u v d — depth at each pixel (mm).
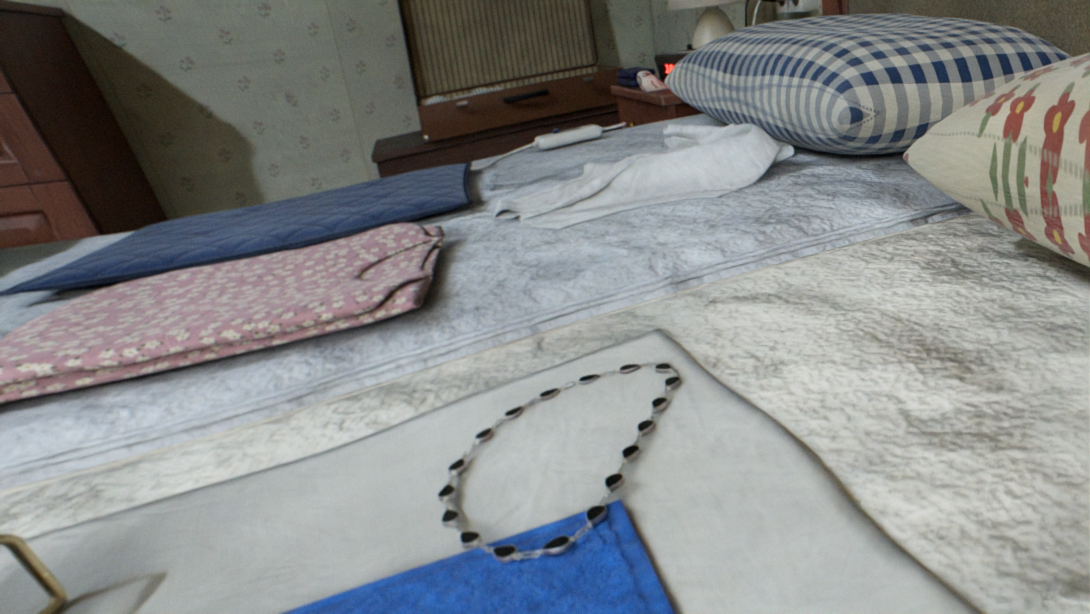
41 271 689
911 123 857
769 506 321
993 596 281
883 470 358
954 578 290
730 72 1038
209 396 428
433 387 429
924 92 855
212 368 456
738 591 275
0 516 305
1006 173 499
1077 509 328
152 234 730
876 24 1074
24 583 255
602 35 2508
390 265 605
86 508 309
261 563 268
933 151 544
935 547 307
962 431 388
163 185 1755
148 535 281
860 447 376
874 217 763
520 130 2055
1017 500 335
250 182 1884
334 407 405
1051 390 425
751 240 694
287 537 284
